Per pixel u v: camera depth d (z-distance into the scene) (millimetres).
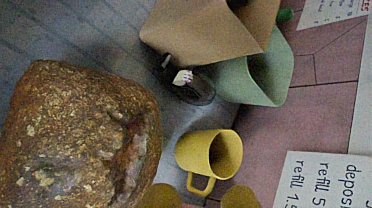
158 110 304
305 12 588
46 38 257
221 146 421
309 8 588
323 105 427
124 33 323
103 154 224
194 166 363
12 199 201
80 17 282
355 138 365
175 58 365
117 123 233
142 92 285
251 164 444
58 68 224
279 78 474
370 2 490
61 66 228
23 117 205
